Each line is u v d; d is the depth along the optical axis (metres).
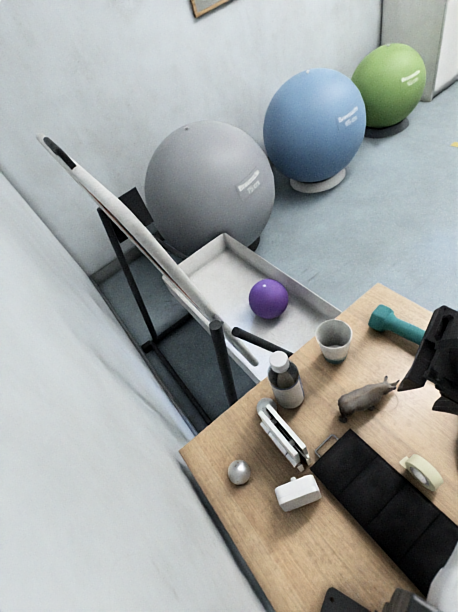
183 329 1.942
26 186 1.870
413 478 0.587
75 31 1.652
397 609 0.191
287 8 2.174
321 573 0.544
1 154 1.736
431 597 0.184
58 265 1.231
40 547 0.198
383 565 0.529
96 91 1.826
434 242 1.832
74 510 0.255
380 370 0.719
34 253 0.922
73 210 2.074
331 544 0.563
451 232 1.842
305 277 1.930
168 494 0.505
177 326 1.937
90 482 0.309
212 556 0.491
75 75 1.740
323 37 2.425
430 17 2.359
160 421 0.898
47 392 0.360
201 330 1.901
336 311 1.294
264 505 0.624
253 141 1.812
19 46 1.568
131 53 1.827
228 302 1.598
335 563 0.546
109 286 2.375
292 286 1.480
